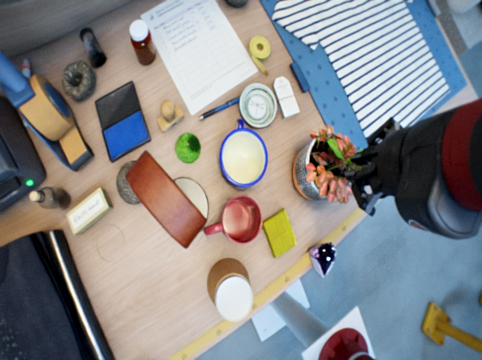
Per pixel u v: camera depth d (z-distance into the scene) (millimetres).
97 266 467
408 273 1636
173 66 550
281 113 582
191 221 250
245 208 540
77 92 460
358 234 1584
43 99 371
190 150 507
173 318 486
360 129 623
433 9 747
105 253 474
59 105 411
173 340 480
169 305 488
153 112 529
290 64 596
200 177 533
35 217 451
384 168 254
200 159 537
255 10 611
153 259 493
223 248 524
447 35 795
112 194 491
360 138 620
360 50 655
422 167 188
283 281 539
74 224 436
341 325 679
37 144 468
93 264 466
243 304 412
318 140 474
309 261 557
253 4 613
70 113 465
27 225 446
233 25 593
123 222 490
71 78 468
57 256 413
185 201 244
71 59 504
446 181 167
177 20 565
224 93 566
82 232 464
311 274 1487
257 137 489
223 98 564
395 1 719
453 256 1745
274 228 534
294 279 546
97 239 474
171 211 239
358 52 652
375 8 693
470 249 1789
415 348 1578
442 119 173
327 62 629
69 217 436
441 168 169
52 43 499
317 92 609
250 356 1355
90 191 482
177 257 504
